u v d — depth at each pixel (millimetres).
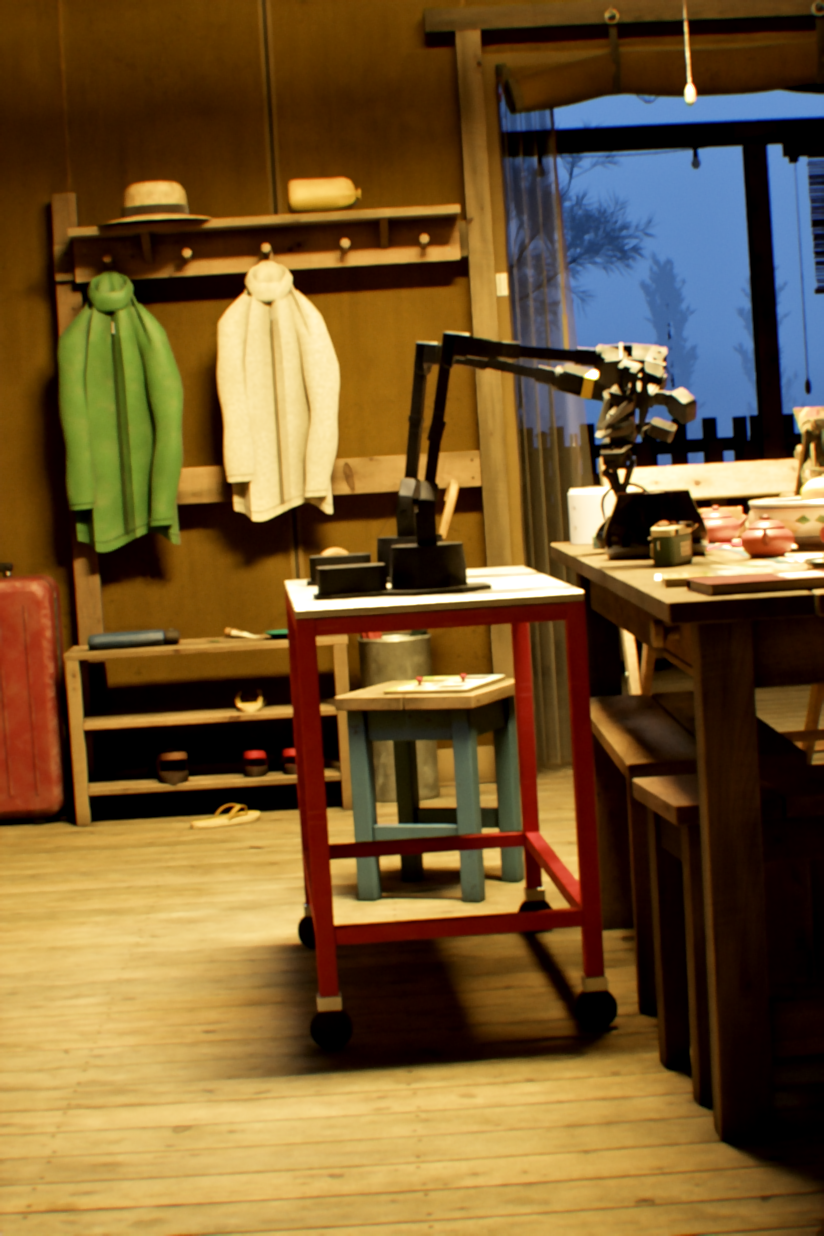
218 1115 3871
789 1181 3349
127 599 7427
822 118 10298
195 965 5031
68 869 6304
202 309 7380
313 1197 3420
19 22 7315
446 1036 4312
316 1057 4214
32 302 7363
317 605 4278
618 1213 3261
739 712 3525
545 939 5091
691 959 3753
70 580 7418
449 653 7464
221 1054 4271
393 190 7376
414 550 4399
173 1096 4002
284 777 7053
